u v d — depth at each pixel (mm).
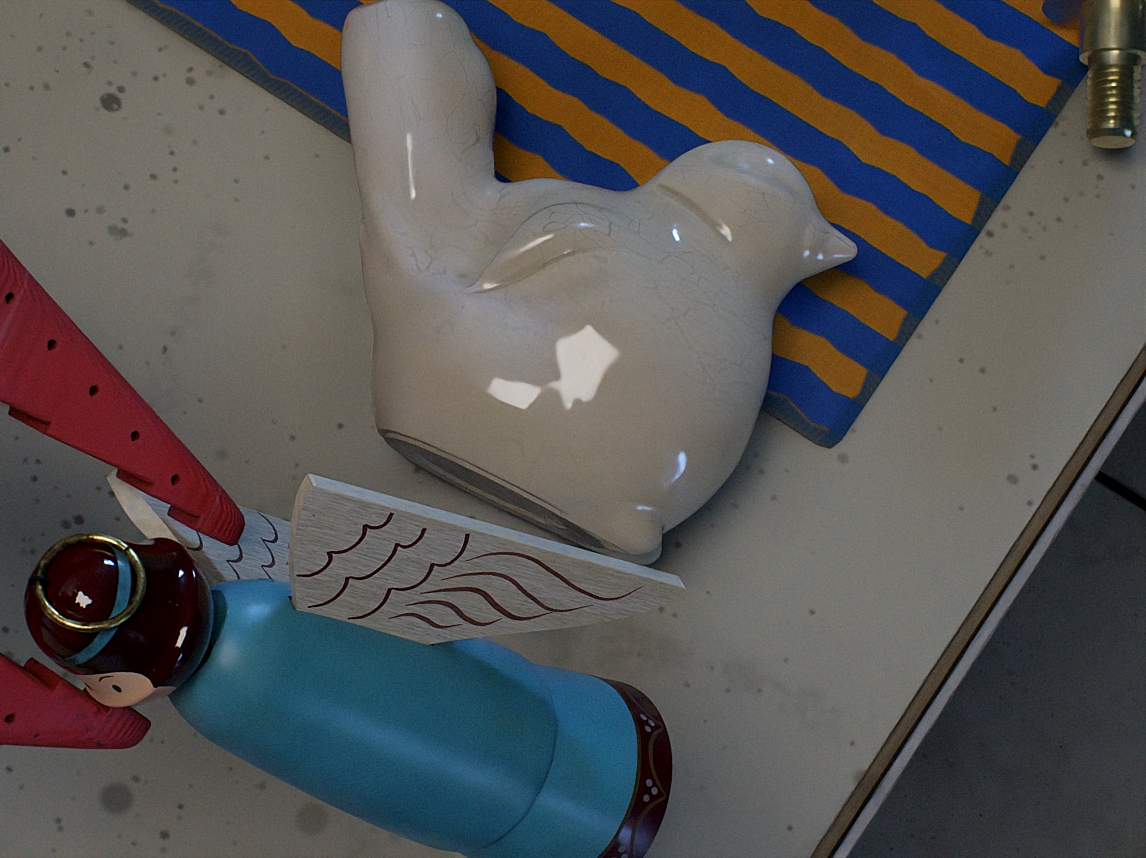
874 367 757
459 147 722
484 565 501
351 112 729
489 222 720
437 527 492
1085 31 751
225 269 763
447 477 734
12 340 473
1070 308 760
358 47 727
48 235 765
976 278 762
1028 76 770
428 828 516
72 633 470
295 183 767
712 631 746
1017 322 760
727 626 747
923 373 758
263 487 753
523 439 697
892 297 760
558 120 769
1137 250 763
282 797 740
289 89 771
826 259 727
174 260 764
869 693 743
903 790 1636
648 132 768
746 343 711
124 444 486
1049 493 755
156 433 489
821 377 757
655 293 701
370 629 501
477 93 726
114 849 738
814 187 765
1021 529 750
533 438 697
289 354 759
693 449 704
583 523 705
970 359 758
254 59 772
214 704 487
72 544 474
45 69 773
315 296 762
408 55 724
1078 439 754
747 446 755
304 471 754
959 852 1630
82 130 770
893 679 744
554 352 698
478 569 502
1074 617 1652
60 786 741
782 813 738
